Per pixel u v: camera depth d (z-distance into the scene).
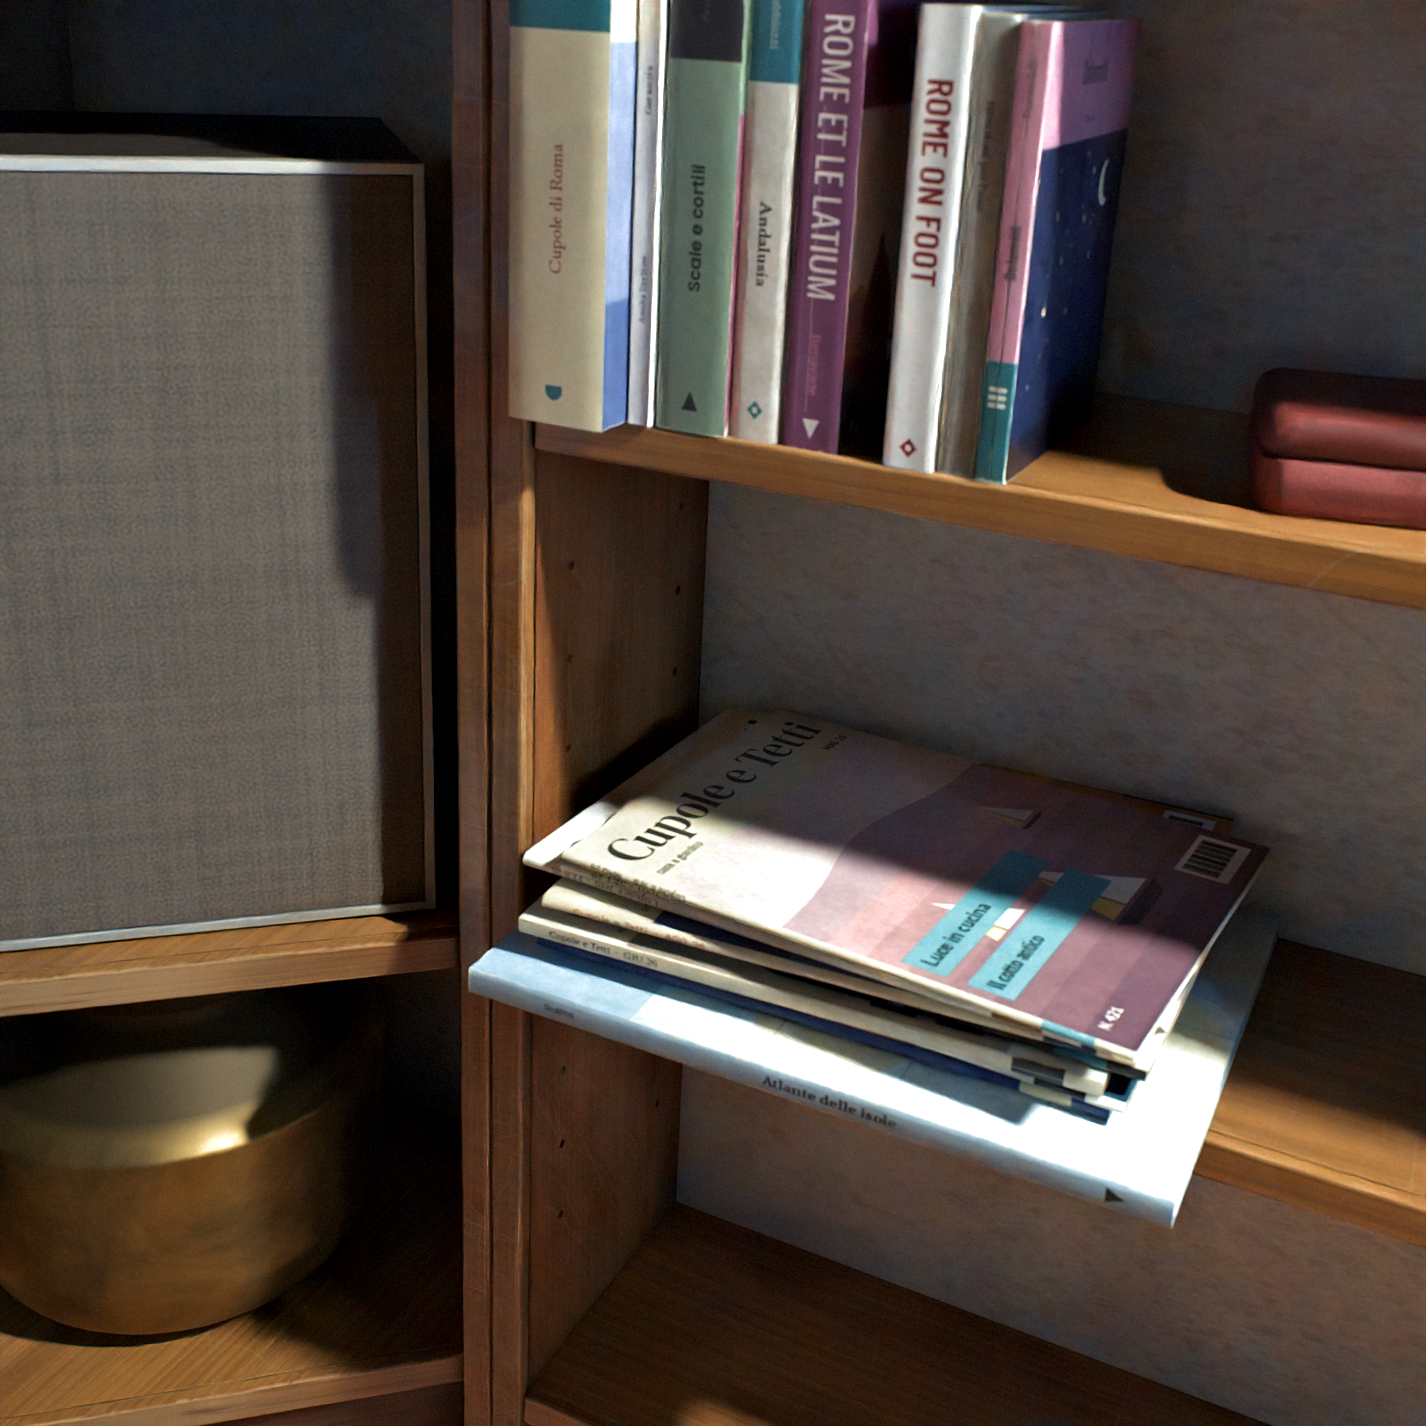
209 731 0.871
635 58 0.709
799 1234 1.121
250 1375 1.004
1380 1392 0.964
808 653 0.983
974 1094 0.746
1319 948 0.898
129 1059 0.964
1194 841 0.856
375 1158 1.081
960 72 0.653
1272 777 0.882
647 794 0.890
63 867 0.877
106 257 0.777
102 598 0.832
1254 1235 0.969
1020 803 0.887
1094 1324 1.037
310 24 1.004
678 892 0.789
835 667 0.978
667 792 0.882
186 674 0.857
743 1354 1.035
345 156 0.808
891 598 0.949
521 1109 0.924
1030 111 0.646
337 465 0.839
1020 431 0.703
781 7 0.680
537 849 0.843
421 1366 1.020
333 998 1.051
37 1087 0.961
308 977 0.906
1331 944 0.896
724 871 0.808
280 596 0.855
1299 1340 0.977
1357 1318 0.956
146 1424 0.983
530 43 0.704
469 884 0.888
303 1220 1.012
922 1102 0.740
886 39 0.687
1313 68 0.772
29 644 0.831
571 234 0.723
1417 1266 0.930
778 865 0.816
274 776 0.889
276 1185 0.987
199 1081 0.967
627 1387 1.007
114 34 1.071
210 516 0.831
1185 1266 0.996
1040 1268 1.043
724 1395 1.005
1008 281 0.670
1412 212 0.772
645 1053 1.063
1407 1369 0.952
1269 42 0.777
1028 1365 1.036
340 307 0.812
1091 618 0.900
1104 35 0.697
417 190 0.801
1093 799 0.895
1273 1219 0.961
